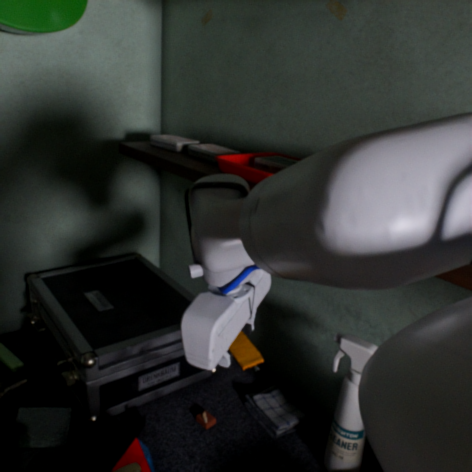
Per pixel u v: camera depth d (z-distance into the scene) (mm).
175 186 1111
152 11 1016
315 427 814
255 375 943
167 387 859
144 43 1027
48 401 830
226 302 571
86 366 730
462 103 552
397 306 673
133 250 1181
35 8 773
